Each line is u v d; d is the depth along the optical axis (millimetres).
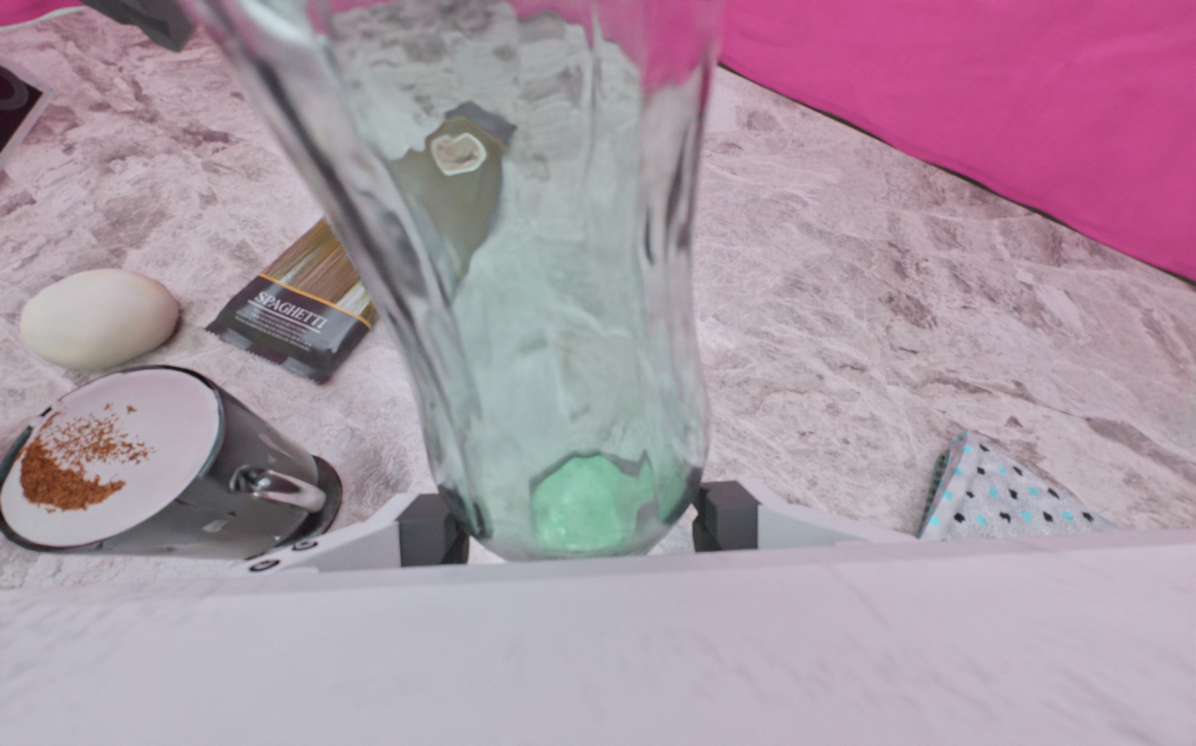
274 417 306
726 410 337
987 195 501
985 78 445
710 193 463
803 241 438
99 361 298
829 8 487
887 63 493
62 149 420
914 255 441
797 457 322
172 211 392
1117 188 442
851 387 356
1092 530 280
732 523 82
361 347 339
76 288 293
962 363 377
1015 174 484
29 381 305
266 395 313
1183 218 424
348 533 72
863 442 332
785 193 473
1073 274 445
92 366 299
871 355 374
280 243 383
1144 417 364
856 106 539
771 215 454
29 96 156
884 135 536
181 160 425
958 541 51
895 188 493
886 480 319
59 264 354
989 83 446
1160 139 405
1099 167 443
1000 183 498
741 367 357
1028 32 407
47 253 359
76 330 286
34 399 299
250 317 322
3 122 153
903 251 442
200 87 484
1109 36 385
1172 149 403
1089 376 381
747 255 422
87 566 253
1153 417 365
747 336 374
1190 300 440
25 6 514
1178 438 357
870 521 303
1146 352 401
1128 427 358
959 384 366
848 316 394
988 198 498
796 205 465
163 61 503
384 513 81
